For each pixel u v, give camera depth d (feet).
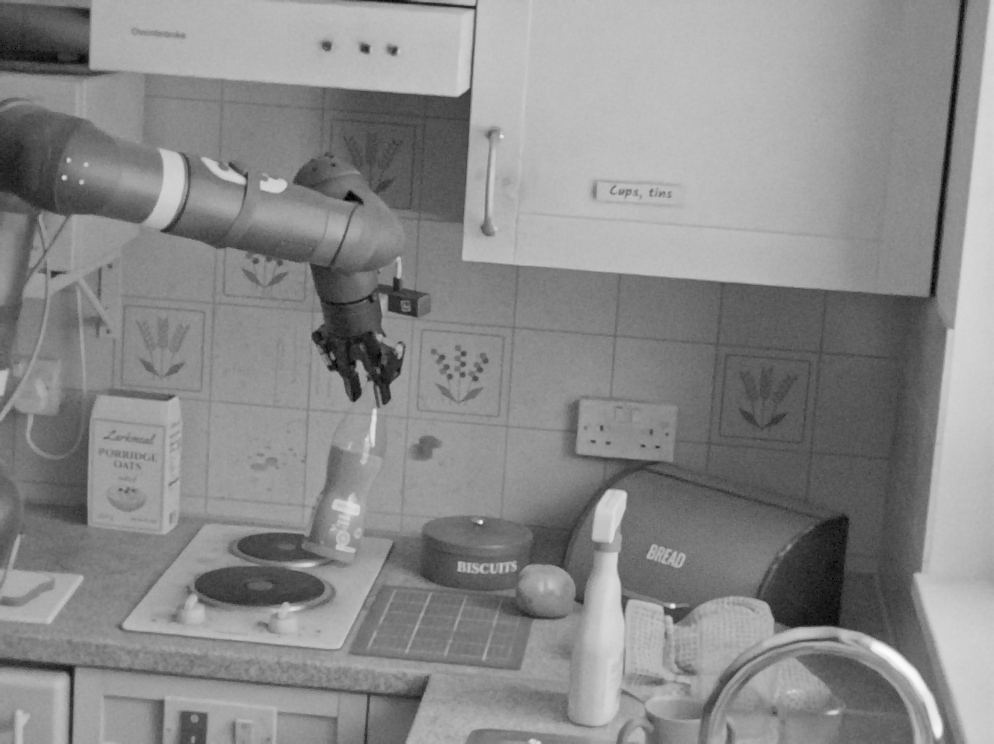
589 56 9.640
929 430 9.311
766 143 9.642
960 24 9.641
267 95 10.821
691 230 9.722
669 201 9.704
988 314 8.924
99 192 7.907
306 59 9.315
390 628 9.724
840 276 9.700
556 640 9.745
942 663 8.049
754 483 10.974
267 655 9.315
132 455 10.869
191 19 9.327
